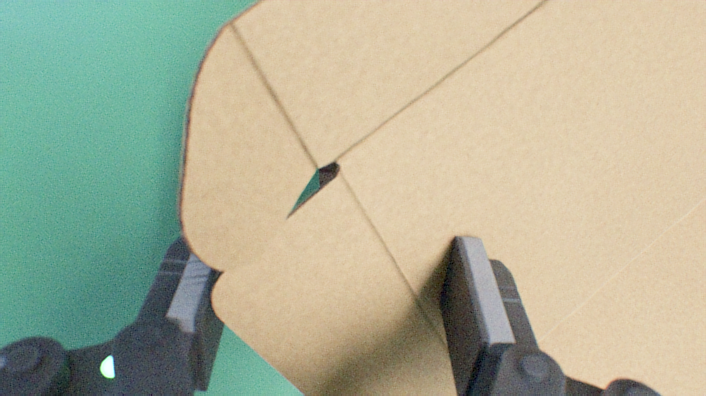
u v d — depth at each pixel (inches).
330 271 4.78
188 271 4.49
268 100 3.54
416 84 4.24
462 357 4.74
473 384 4.53
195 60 10.66
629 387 3.95
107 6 10.63
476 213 5.39
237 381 10.74
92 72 10.64
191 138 3.06
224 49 3.12
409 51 3.99
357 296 5.11
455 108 4.60
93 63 10.64
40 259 10.66
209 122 3.15
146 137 10.66
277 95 3.56
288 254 4.46
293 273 4.58
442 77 4.36
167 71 10.66
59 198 10.65
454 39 4.18
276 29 3.28
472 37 4.28
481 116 4.79
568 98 5.26
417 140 4.56
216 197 3.33
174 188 10.68
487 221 5.54
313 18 3.39
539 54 4.78
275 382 10.75
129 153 10.66
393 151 4.49
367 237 4.81
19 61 10.61
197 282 4.40
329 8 3.41
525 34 4.59
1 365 3.49
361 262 4.92
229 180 3.40
